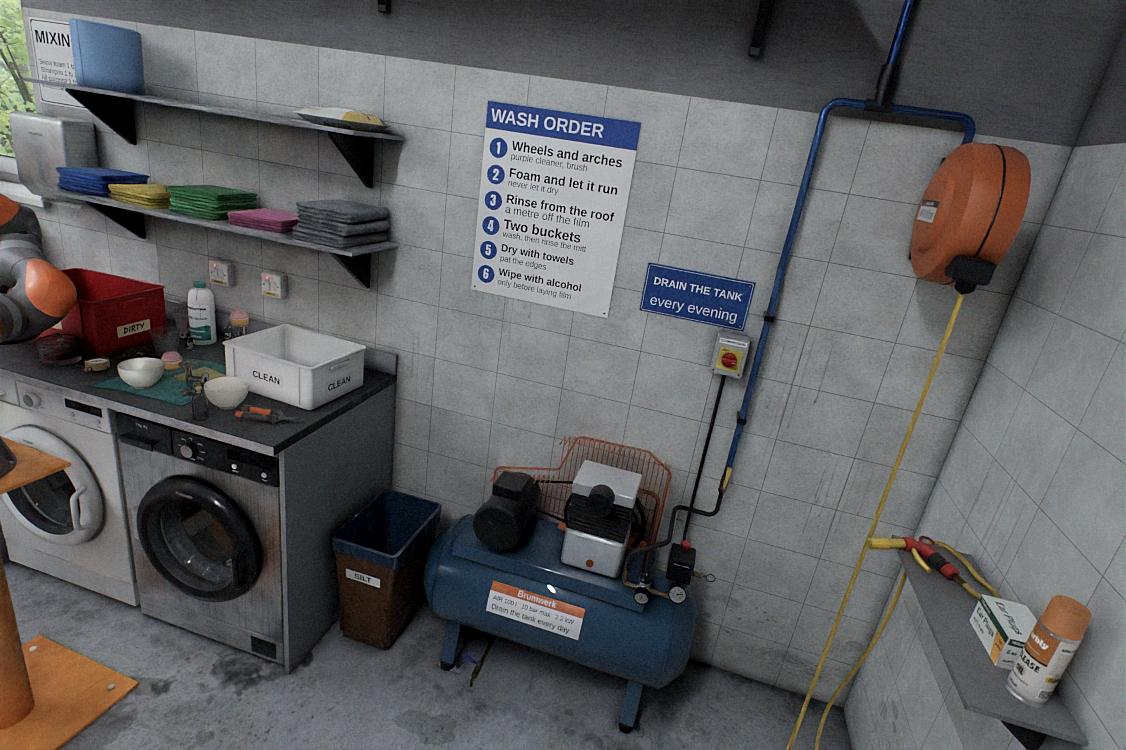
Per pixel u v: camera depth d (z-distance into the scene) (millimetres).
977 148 1350
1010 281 1654
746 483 2031
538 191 1908
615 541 1875
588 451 2067
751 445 1986
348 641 2147
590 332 2011
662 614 1873
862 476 1922
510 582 1948
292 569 1867
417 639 2202
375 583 2017
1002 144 1565
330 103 2002
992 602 1264
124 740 1709
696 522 2123
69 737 1683
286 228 1964
